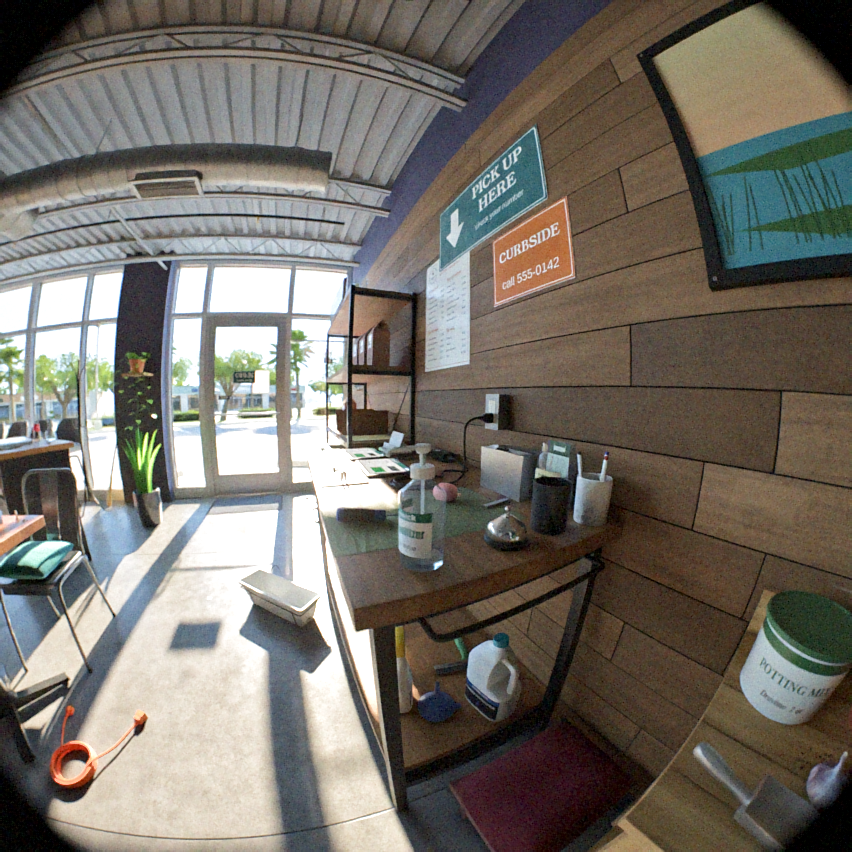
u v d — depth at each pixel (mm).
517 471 746
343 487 849
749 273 293
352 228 2702
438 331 1384
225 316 2940
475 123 951
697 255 386
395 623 392
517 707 680
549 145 646
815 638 131
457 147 1106
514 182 810
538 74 583
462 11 554
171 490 2794
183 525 2241
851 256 130
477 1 503
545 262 755
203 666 896
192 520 2378
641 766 392
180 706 661
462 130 1049
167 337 2650
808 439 249
